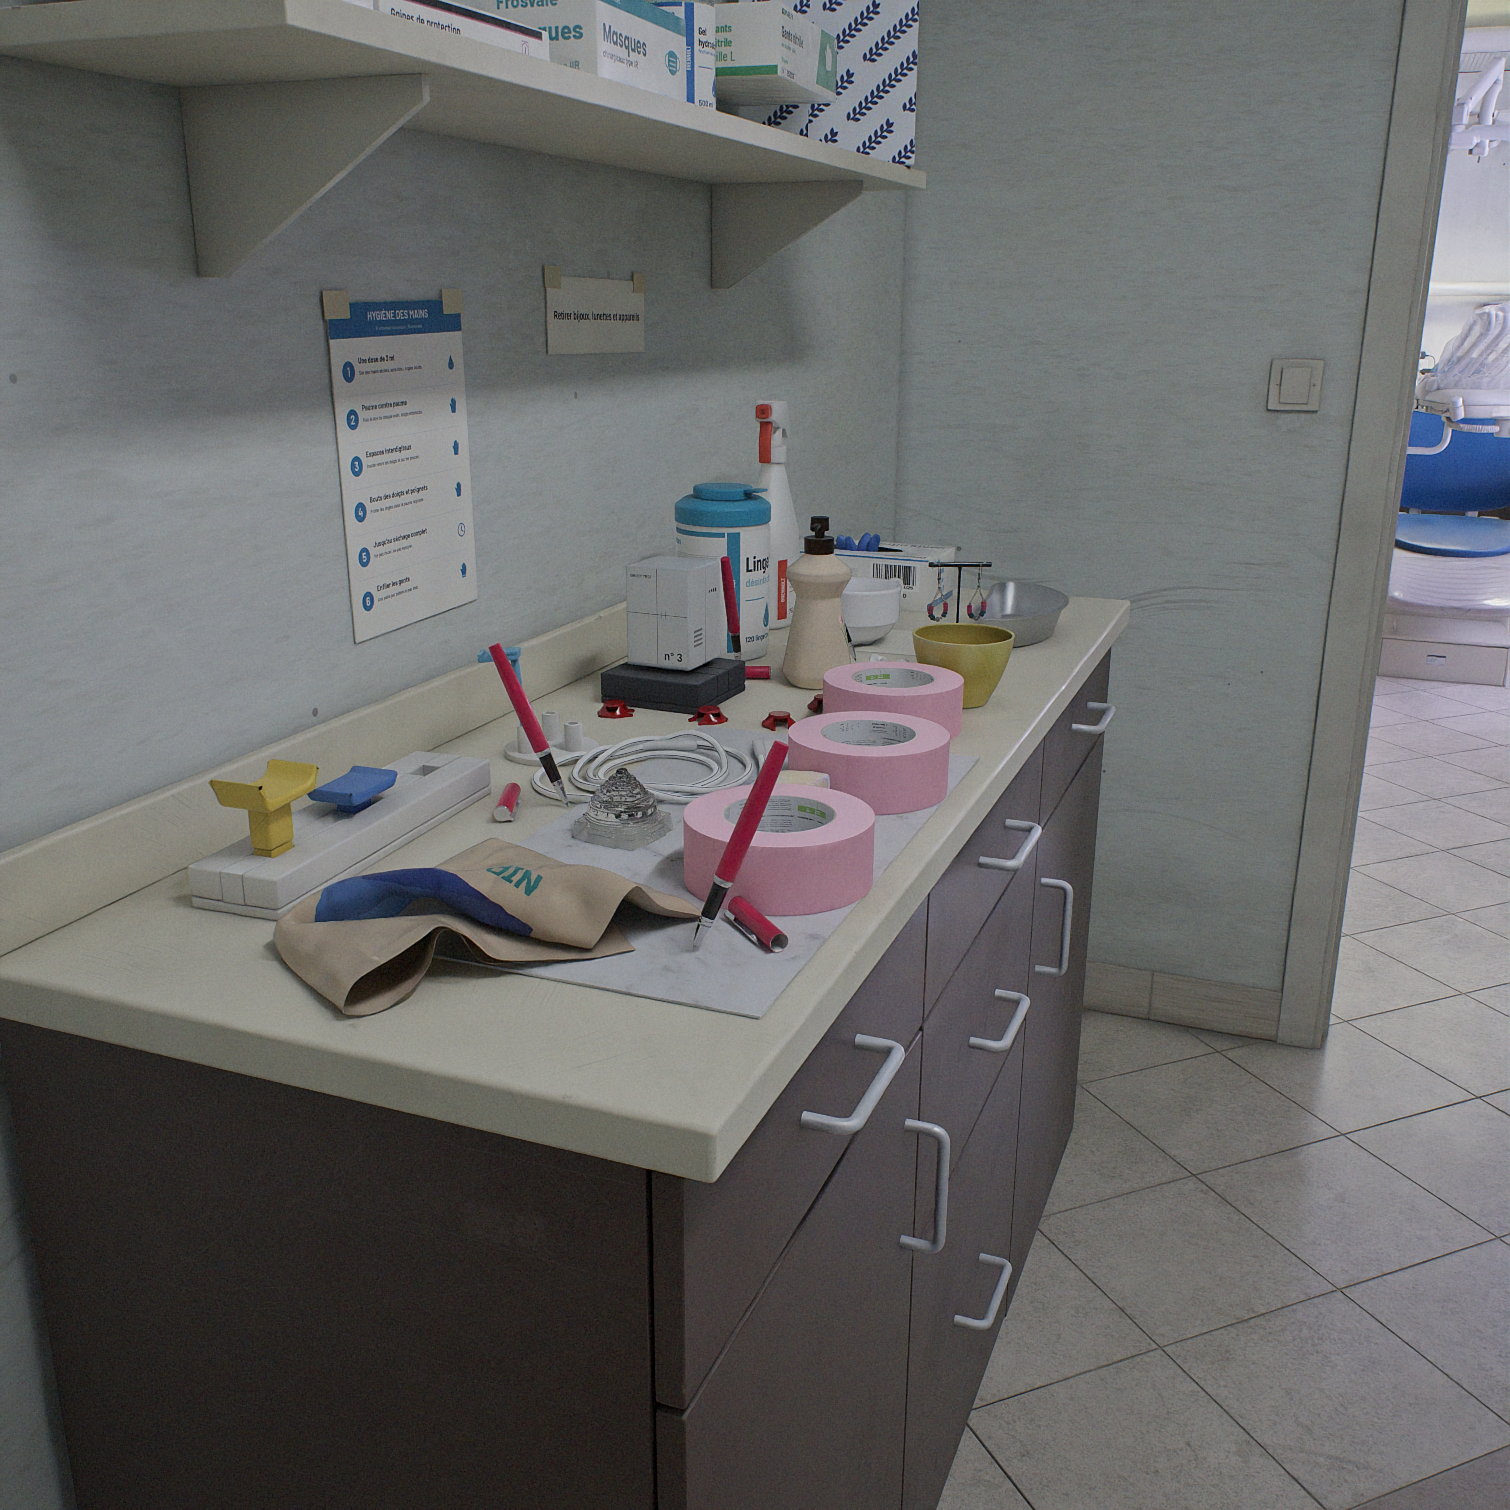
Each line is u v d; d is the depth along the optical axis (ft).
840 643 5.017
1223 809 8.573
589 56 3.861
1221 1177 7.454
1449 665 17.161
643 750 4.281
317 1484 2.994
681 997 2.796
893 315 8.300
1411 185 7.318
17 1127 3.033
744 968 2.919
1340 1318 6.424
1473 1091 8.277
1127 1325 6.374
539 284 4.711
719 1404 2.747
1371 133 7.359
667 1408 2.612
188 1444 3.115
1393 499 7.772
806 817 3.438
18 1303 3.189
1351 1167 7.545
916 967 3.820
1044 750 5.279
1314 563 8.017
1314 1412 5.879
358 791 3.486
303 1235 2.804
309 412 3.742
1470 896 10.996
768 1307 2.962
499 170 4.421
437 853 3.537
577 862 3.464
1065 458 8.352
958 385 8.461
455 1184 2.622
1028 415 8.362
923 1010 3.965
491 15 3.511
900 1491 4.409
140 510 3.252
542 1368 2.668
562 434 4.960
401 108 3.030
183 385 3.329
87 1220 3.032
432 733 4.328
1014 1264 6.048
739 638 5.238
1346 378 7.707
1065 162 7.921
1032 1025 5.759
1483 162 23.613
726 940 3.046
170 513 3.337
